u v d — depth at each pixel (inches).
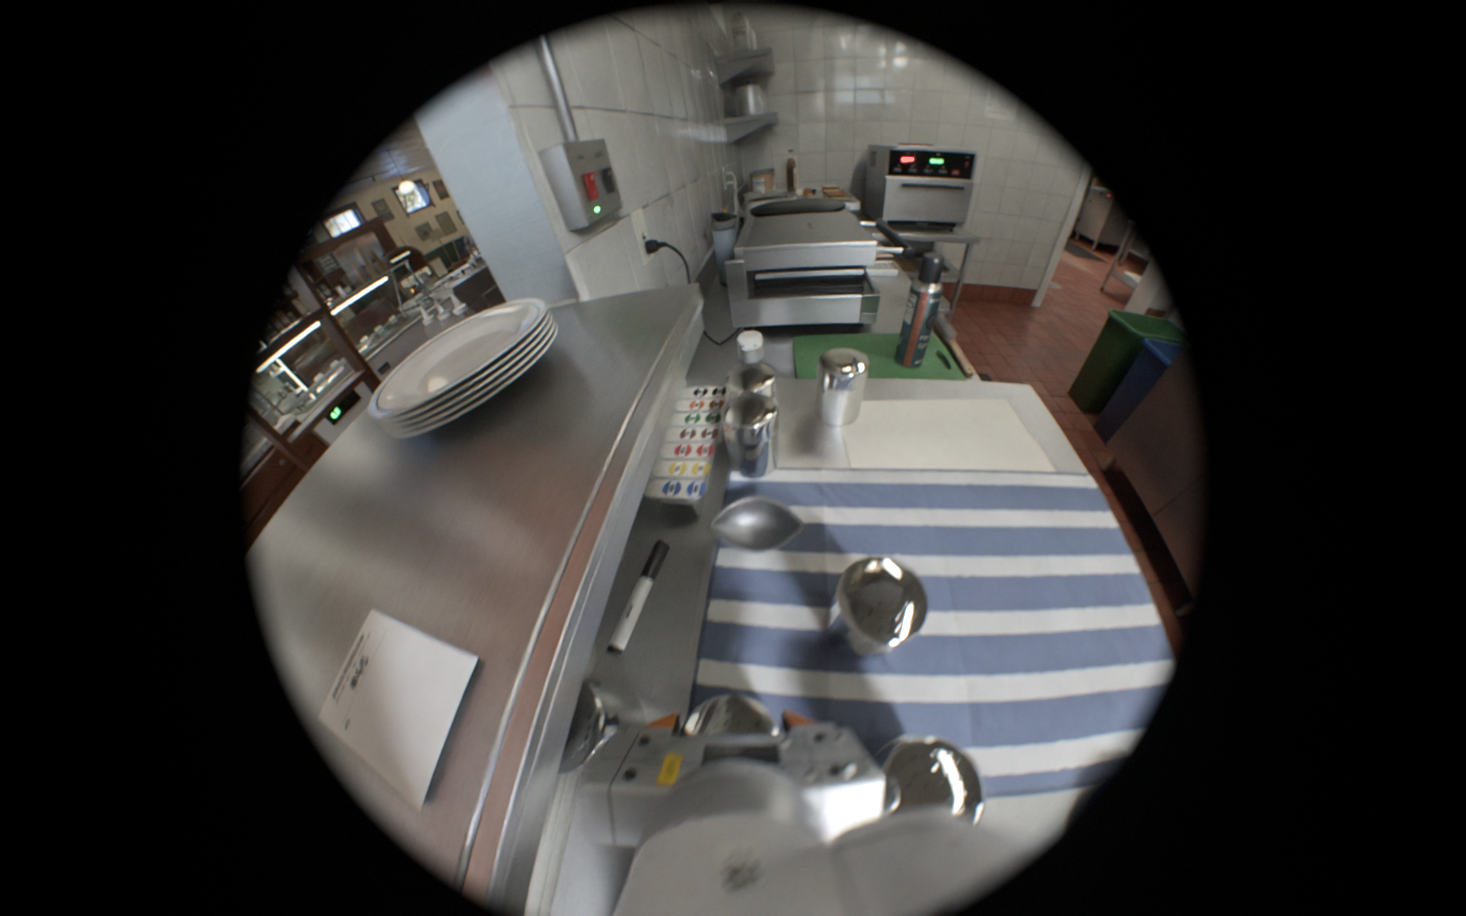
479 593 6.98
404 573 7.66
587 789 4.71
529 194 13.92
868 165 71.85
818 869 2.23
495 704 5.37
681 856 2.83
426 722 5.10
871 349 29.11
